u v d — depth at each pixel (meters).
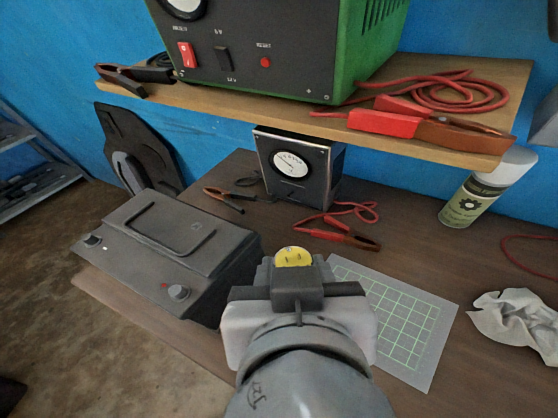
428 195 0.655
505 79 0.339
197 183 0.749
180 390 1.112
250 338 0.163
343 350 0.134
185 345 0.468
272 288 0.167
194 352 0.459
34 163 2.046
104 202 1.908
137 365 1.188
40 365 1.224
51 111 1.349
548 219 0.559
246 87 0.340
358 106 0.327
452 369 0.414
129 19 0.632
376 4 0.264
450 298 0.485
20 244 1.710
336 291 0.194
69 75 0.972
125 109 0.964
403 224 0.601
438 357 0.423
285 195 0.652
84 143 1.530
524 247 0.540
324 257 0.562
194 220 0.423
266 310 0.174
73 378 1.177
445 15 0.371
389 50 0.363
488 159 0.246
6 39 0.968
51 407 1.115
